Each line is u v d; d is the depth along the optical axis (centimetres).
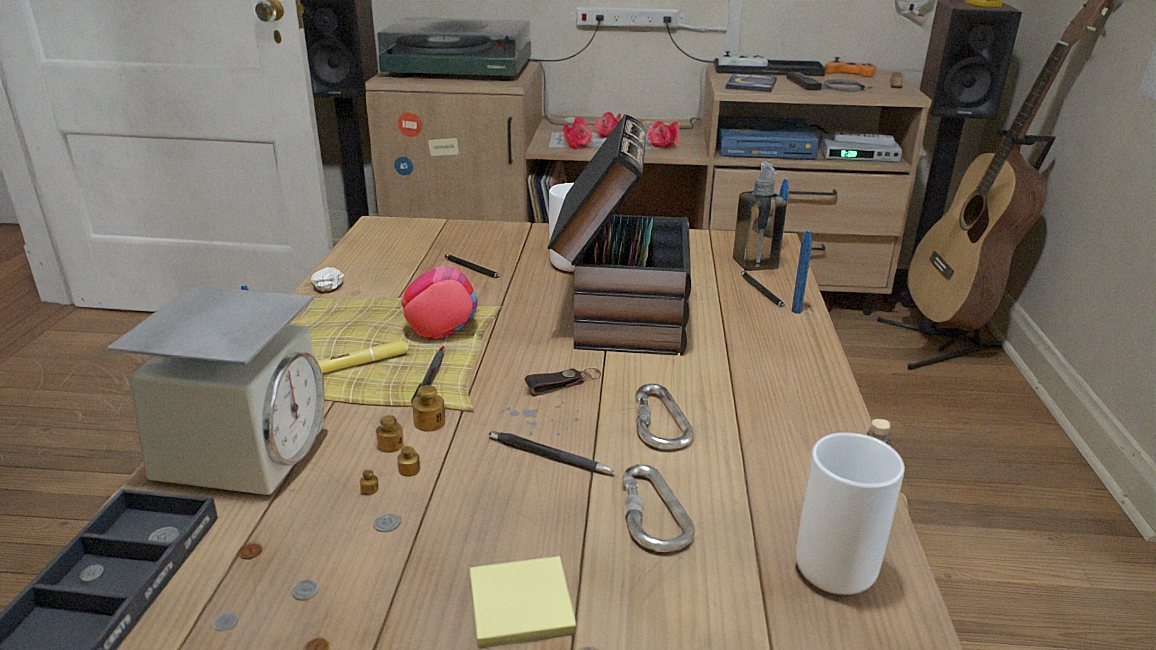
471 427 89.7
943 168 272.2
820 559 67.4
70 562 69.8
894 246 263.3
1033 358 243.0
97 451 207.4
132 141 246.0
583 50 280.6
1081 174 225.6
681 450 86.6
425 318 103.2
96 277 268.2
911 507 192.6
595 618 66.6
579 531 75.5
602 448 86.7
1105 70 216.3
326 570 70.9
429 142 257.2
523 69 272.1
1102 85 217.4
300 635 64.8
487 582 68.5
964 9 241.8
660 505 78.9
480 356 103.2
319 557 72.2
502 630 64.1
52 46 235.4
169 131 242.1
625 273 100.2
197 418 75.4
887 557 73.1
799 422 91.4
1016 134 227.6
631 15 279.6
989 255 232.0
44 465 202.2
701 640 64.8
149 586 66.7
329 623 65.8
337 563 71.6
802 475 83.1
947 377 244.2
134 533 74.0
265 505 78.2
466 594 68.7
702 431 89.7
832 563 66.8
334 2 254.6
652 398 95.3
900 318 277.2
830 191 252.6
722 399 95.3
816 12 277.9
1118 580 173.1
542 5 283.7
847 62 275.2
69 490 194.1
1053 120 242.6
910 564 72.4
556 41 288.9
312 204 247.6
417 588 69.2
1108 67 215.0
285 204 248.8
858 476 70.2
